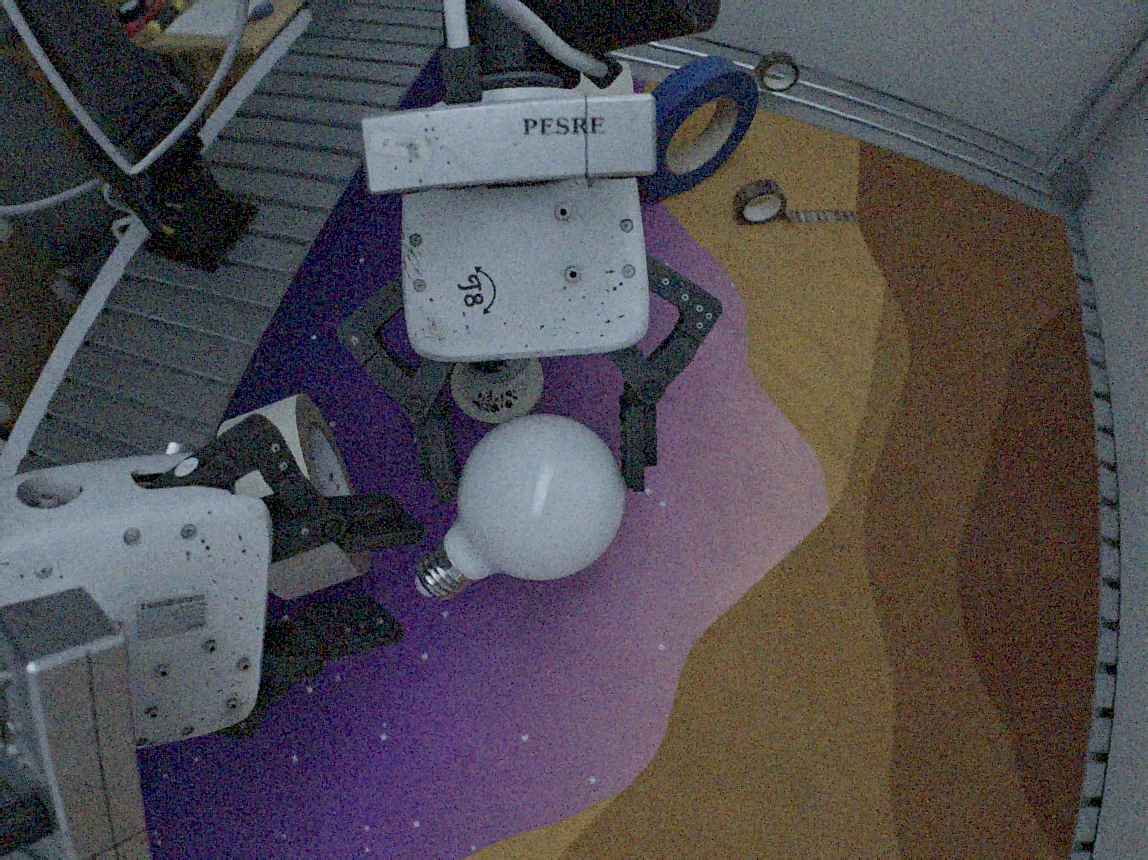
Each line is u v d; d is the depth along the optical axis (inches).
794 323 19.53
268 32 35.29
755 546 16.81
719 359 18.92
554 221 9.19
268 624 9.58
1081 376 19.38
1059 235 22.00
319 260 19.89
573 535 10.48
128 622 6.36
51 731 4.01
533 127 6.91
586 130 6.96
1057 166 22.55
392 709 14.92
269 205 21.43
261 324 18.96
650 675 15.48
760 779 14.50
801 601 16.26
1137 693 14.19
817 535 16.96
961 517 17.25
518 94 8.18
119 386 18.01
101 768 4.55
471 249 9.29
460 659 15.48
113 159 13.83
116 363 18.32
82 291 61.56
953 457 17.98
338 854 13.43
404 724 14.80
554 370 18.59
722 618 16.06
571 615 16.00
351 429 17.70
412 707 14.97
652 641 15.80
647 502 17.19
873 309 19.90
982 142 23.87
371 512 9.56
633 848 13.82
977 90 22.56
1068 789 14.08
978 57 21.15
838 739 14.88
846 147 22.87
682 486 17.39
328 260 19.89
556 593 16.20
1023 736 14.76
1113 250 19.93
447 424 10.87
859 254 20.76
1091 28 17.57
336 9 24.74
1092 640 15.79
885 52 22.77
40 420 17.46
